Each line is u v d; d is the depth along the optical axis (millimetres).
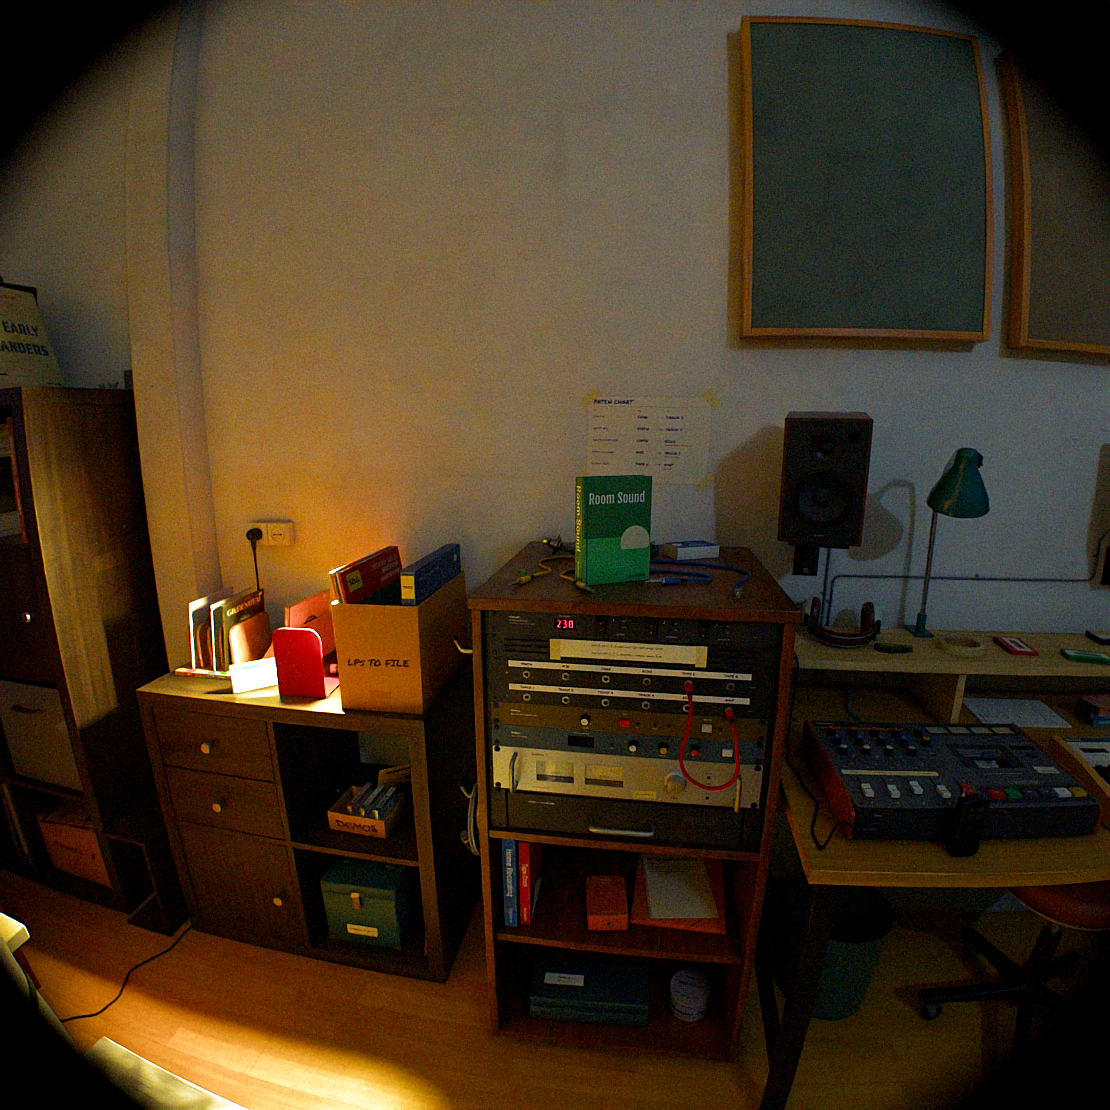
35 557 1355
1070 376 1284
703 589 1068
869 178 1214
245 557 1727
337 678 1483
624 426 1478
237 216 1515
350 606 1273
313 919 1507
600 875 1313
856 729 1111
